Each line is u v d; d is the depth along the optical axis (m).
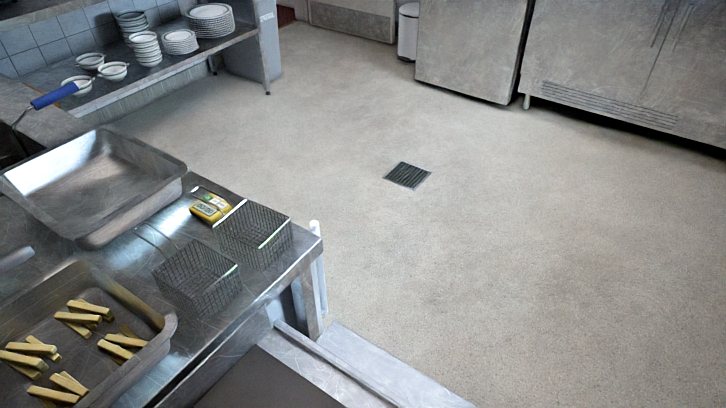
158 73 2.453
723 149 2.672
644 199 2.351
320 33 4.027
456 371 1.659
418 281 1.967
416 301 1.890
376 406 0.719
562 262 2.040
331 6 3.934
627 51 2.432
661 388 1.605
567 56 2.618
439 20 2.921
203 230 0.919
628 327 1.789
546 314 1.837
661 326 1.791
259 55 3.023
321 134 2.827
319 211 2.304
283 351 0.791
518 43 2.717
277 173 2.539
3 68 2.393
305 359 0.780
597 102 2.708
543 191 2.404
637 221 2.231
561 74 2.691
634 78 2.483
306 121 2.941
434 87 3.267
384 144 2.740
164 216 0.951
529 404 1.567
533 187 2.429
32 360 0.680
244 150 2.706
